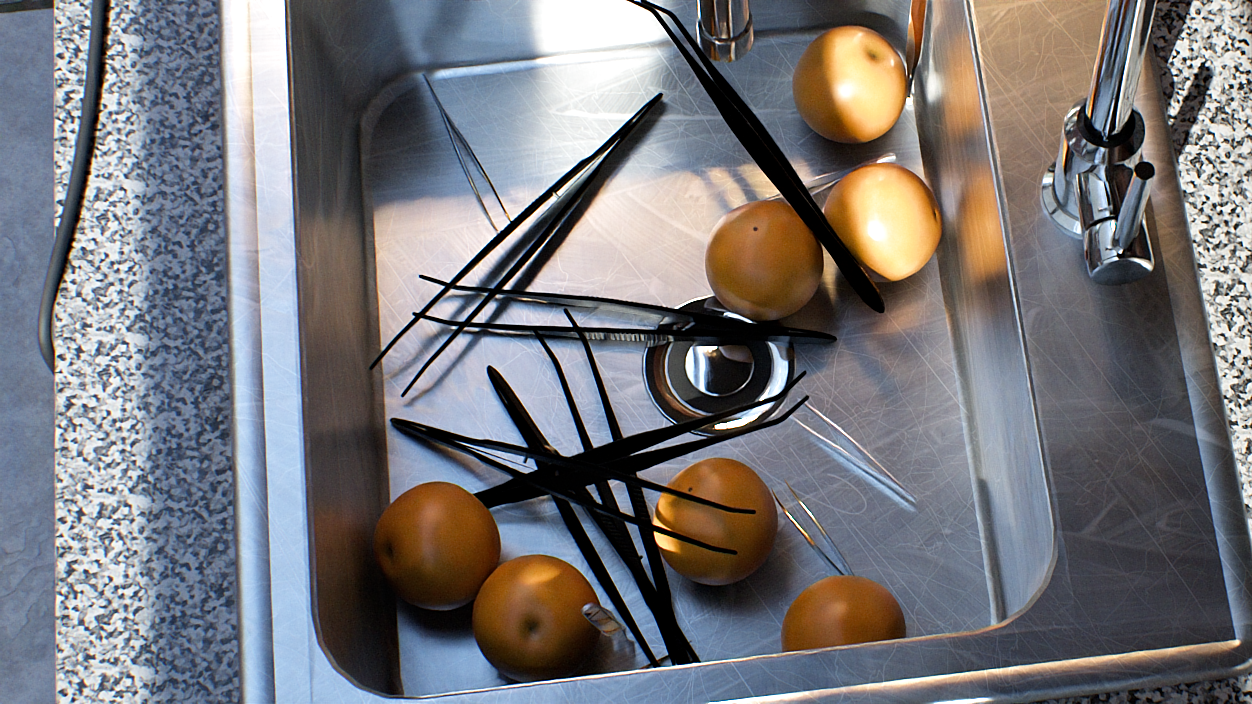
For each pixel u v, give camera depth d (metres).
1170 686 1.304
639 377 1.553
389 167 1.608
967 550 1.512
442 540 1.438
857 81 1.563
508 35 1.614
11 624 2.265
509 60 1.635
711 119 1.625
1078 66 1.446
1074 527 1.335
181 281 1.388
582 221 1.595
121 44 1.446
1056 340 1.378
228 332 1.375
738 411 1.498
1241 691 1.304
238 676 1.300
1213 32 1.459
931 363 1.559
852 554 1.510
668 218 1.596
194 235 1.399
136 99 1.432
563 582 1.436
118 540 1.328
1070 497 1.342
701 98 1.631
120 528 1.331
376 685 1.431
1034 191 1.414
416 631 1.487
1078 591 1.322
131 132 1.424
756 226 1.523
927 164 1.612
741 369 1.553
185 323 1.378
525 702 1.294
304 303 1.386
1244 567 1.326
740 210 1.537
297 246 1.396
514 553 1.507
